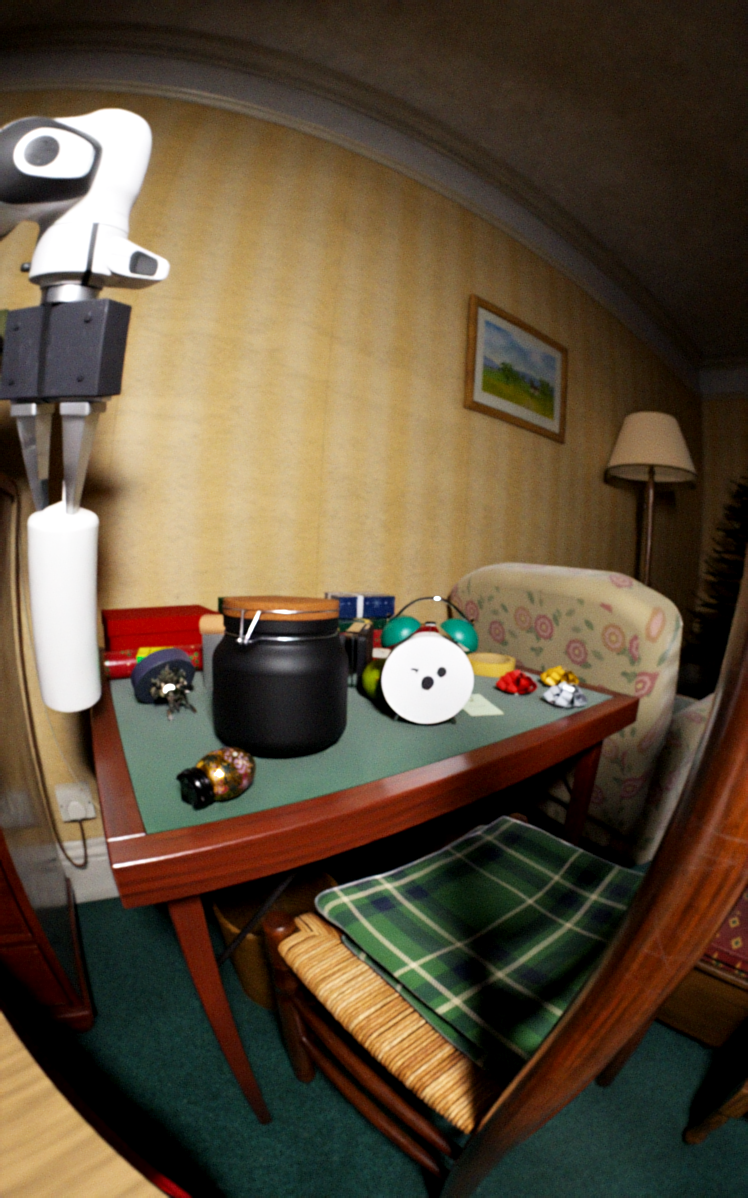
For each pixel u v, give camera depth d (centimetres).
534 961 38.0
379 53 67.5
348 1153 38.0
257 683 42.7
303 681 43.8
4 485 60.7
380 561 132.1
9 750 59.2
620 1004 13.8
